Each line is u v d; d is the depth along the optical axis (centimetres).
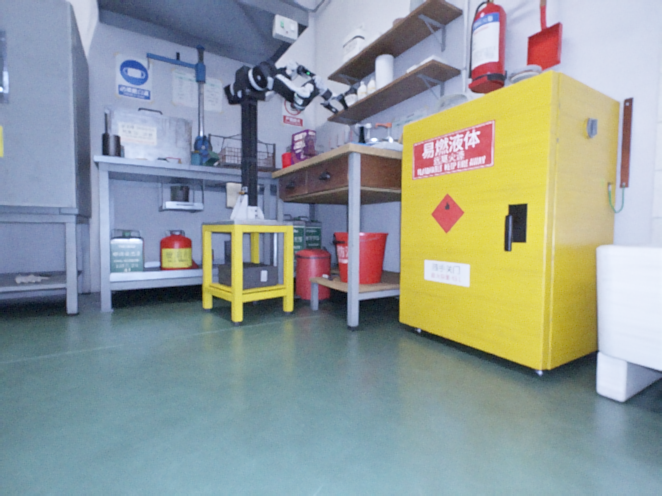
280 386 91.3
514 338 101.5
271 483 56.5
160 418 75.6
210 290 166.9
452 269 120.6
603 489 56.1
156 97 239.3
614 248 81.6
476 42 146.4
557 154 94.4
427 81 179.5
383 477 58.1
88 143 207.8
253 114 166.6
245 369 102.2
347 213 263.1
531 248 96.9
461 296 117.5
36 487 55.4
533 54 137.7
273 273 167.1
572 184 99.5
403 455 63.8
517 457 63.6
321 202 218.0
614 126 113.1
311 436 69.4
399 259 212.9
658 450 66.3
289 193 195.6
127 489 55.0
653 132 109.5
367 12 237.8
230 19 253.9
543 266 94.1
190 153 209.8
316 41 302.3
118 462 61.3
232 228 147.5
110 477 57.7
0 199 142.5
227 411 78.6
